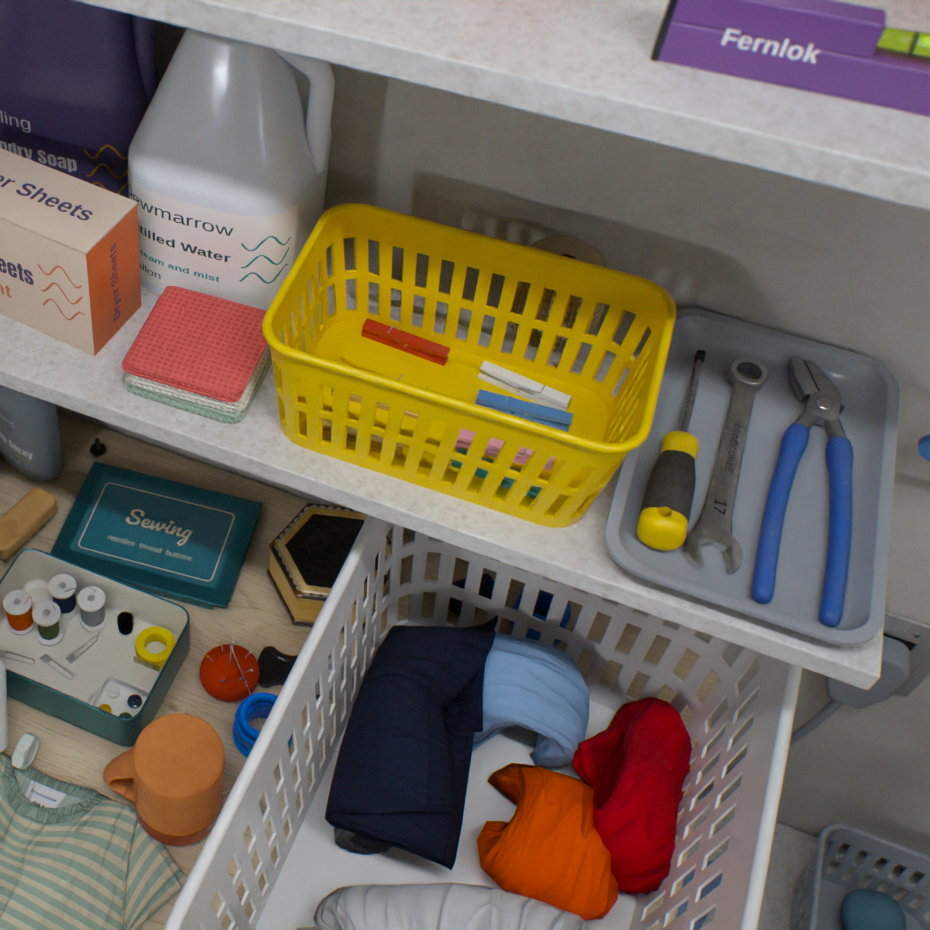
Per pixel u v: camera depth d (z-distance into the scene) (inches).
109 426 56.55
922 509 39.51
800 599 30.96
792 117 21.55
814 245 34.60
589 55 22.94
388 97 37.35
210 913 34.65
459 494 33.25
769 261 35.59
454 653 42.86
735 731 39.31
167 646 47.66
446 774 40.01
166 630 48.16
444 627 45.06
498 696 42.32
